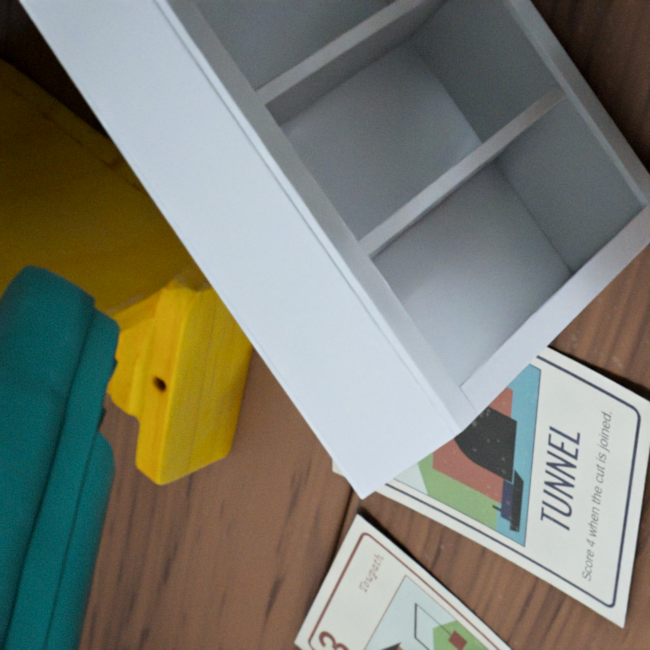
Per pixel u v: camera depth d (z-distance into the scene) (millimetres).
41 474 122
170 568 491
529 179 343
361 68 328
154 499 478
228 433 437
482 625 420
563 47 326
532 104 317
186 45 267
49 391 131
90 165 406
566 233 344
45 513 120
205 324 387
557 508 385
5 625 106
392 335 271
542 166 339
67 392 134
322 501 434
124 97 281
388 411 279
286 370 289
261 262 280
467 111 344
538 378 370
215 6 313
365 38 295
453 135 341
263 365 422
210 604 487
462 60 339
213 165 276
